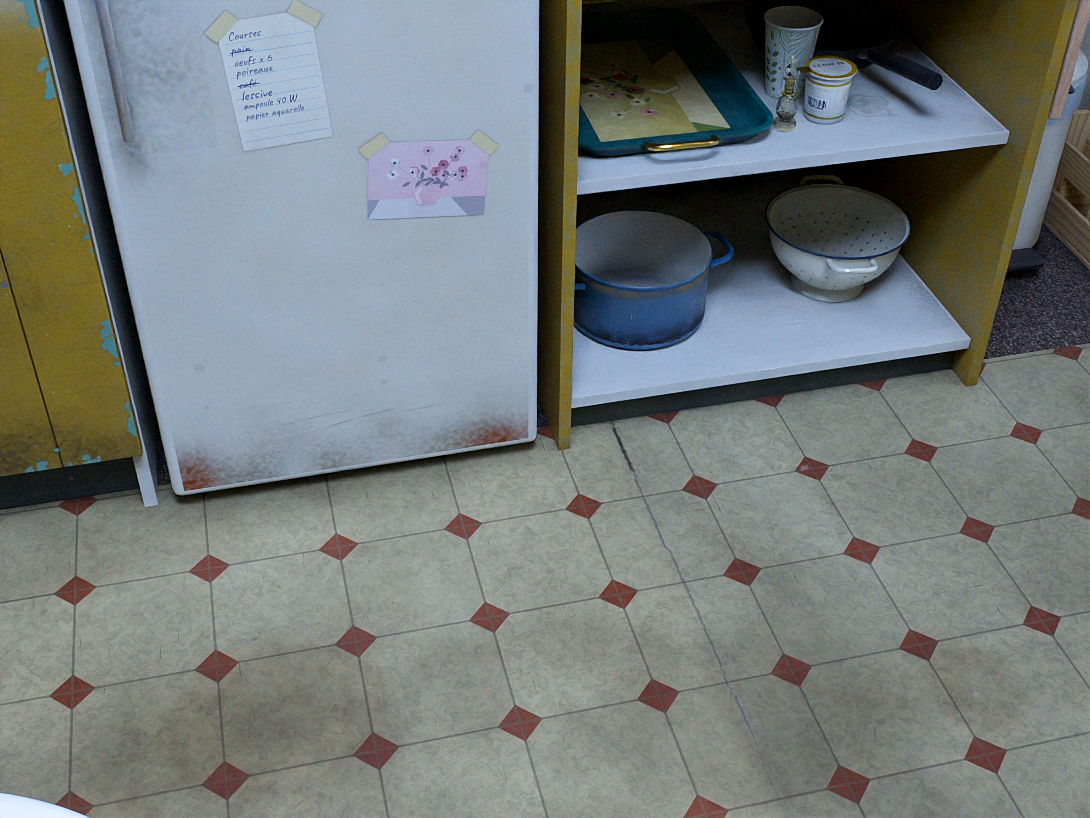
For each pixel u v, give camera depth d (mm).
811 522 1795
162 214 1524
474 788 1467
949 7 1913
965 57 1891
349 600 1680
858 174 2273
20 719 1535
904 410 1980
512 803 1453
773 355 1955
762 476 1866
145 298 1585
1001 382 2034
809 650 1623
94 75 1407
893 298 2070
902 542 1767
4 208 1480
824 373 2003
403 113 1519
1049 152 2151
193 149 1484
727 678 1588
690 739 1520
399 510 1807
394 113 1516
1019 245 2253
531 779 1477
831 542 1766
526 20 1485
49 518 1791
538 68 1530
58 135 1444
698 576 1717
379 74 1483
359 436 1791
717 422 1956
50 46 1403
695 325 1978
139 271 1561
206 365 1663
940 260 2044
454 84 1512
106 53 1354
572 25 1511
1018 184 1809
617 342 1951
